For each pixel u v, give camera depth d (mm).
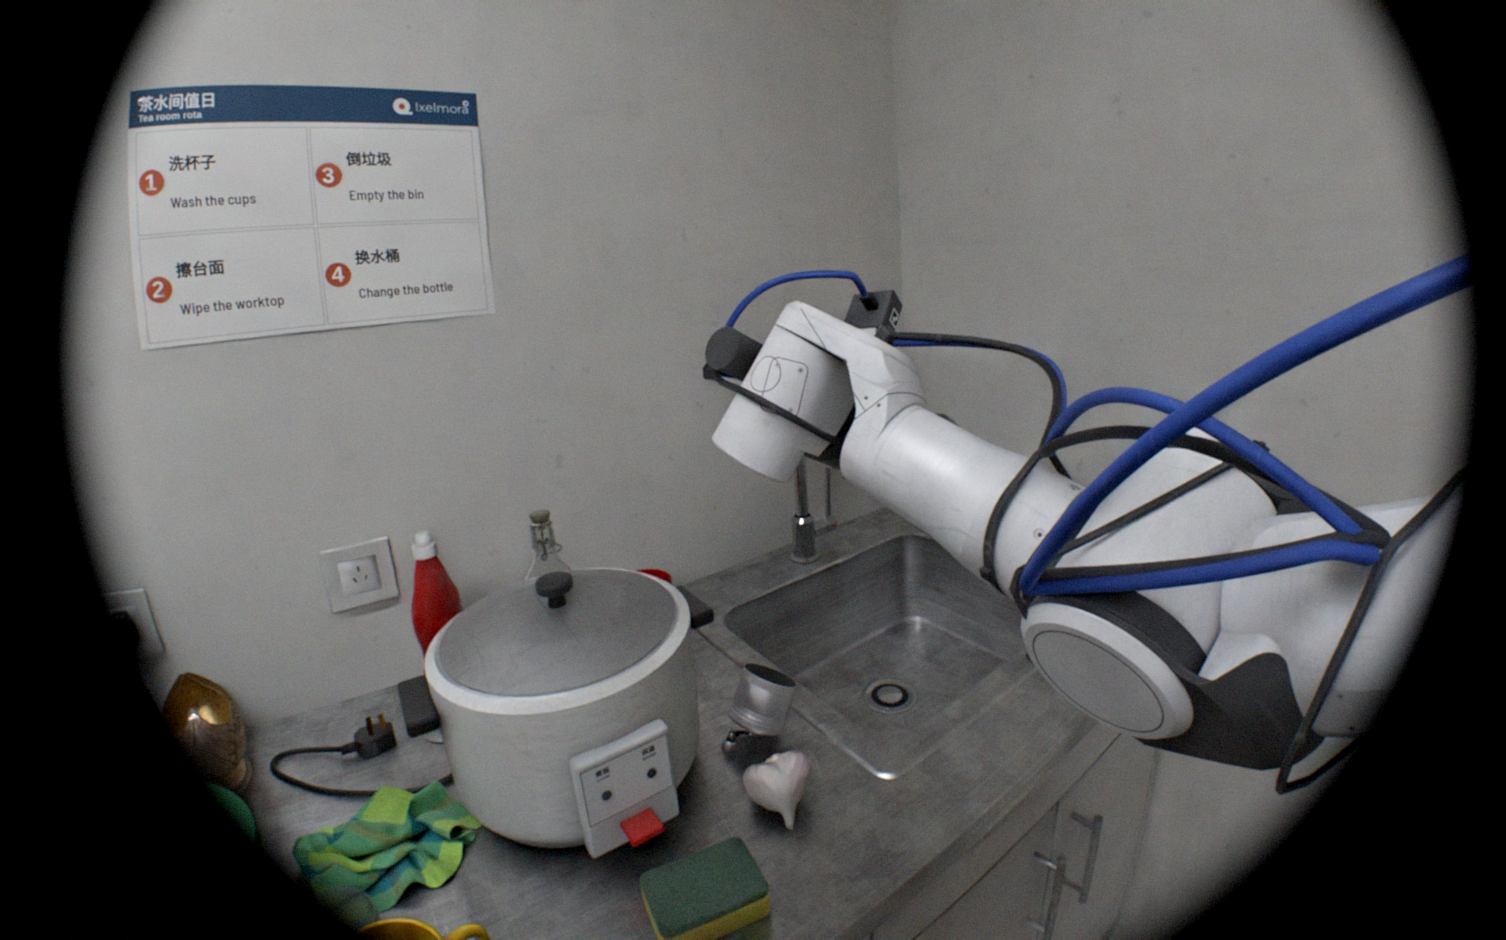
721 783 610
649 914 449
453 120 792
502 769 495
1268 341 797
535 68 852
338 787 588
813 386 420
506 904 465
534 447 889
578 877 497
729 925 440
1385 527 181
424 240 783
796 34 1122
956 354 1243
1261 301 799
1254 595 209
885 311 533
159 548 616
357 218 733
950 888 597
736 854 489
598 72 908
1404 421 664
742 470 1113
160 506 618
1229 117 798
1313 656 182
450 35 781
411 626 798
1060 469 326
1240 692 196
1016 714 677
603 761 496
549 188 878
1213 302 852
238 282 659
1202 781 906
